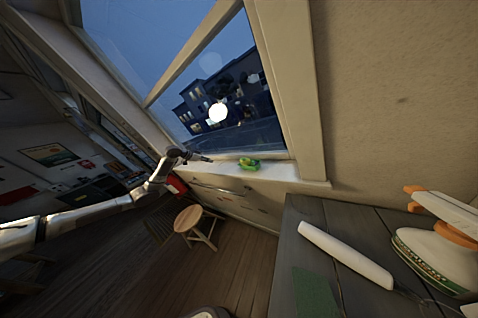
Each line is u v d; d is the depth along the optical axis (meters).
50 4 0.530
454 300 0.156
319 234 0.246
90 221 0.345
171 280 0.859
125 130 0.964
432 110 0.166
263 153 0.564
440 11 0.122
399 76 0.160
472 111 0.152
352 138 0.236
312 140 0.264
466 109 0.153
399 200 0.276
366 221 0.270
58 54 0.582
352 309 0.173
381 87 0.174
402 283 0.180
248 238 0.975
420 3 0.124
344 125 0.228
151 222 1.559
